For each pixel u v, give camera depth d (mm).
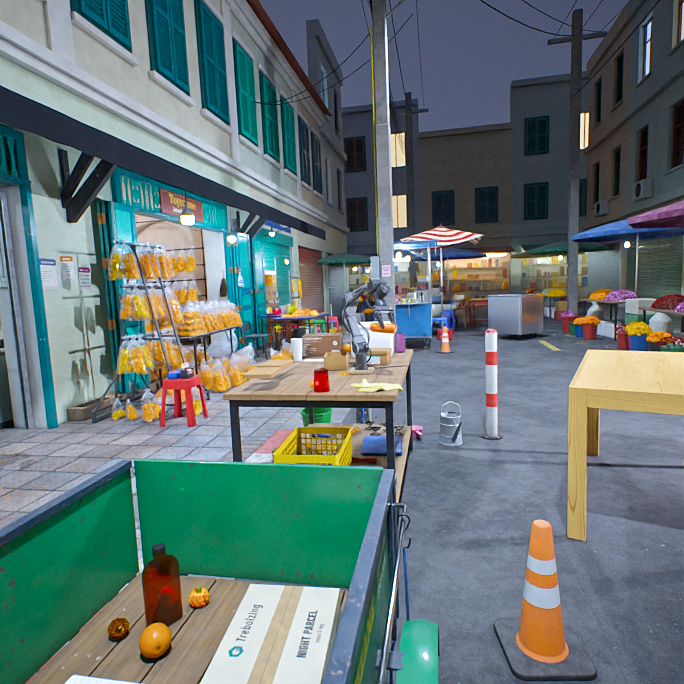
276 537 1391
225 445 4007
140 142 6362
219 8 8799
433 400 5208
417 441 3893
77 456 3904
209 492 1417
